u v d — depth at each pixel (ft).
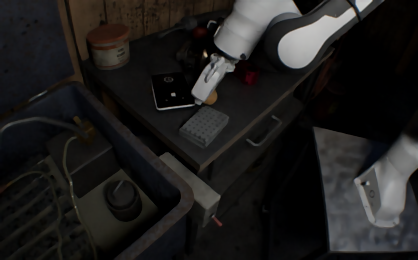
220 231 4.050
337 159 2.304
